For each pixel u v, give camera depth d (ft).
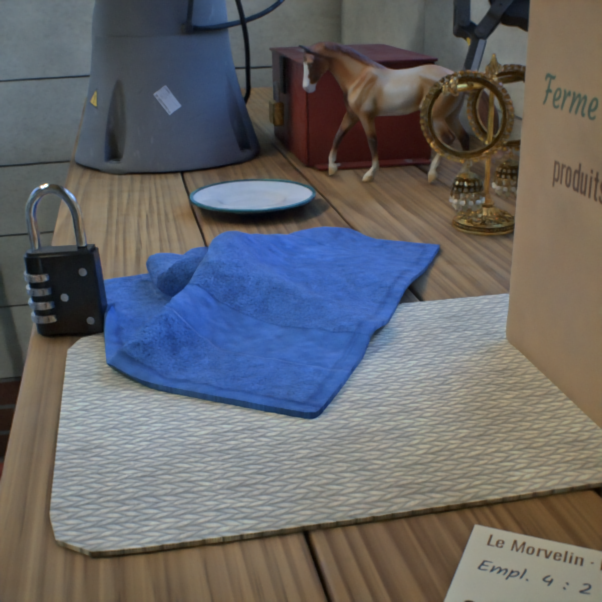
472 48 2.486
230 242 1.977
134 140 3.280
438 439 1.393
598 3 1.292
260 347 1.713
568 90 1.413
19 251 6.296
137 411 1.502
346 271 2.067
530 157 1.574
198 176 3.243
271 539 1.172
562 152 1.456
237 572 1.108
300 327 1.773
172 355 1.640
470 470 1.305
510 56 3.508
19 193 6.137
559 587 1.054
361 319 1.766
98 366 1.677
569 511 1.213
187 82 3.277
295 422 1.456
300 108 3.336
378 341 1.763
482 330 1.805
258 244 2.127
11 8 5.670
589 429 1.410
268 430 1.433
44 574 1.107
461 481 1.278
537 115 1.532
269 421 1.461
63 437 1.421
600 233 1.359
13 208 6.168
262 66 6.155
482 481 1.276
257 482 1.287
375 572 1.102
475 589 1.057
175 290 1.949
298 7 6.048
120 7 3.179
